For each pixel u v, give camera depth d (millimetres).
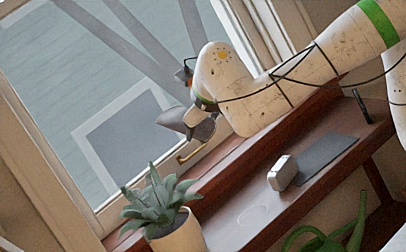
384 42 1876
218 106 1958
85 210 2580
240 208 2520
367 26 1858
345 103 2773
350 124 2630
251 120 1902
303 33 2774
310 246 2690
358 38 1862
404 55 1902
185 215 2401
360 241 2693
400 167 3058
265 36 2818
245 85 1918
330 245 2632
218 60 1941
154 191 2294
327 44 1884
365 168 2915
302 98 1918
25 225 2379
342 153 2499
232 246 2358
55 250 2430
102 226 2613
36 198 2360
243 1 2790
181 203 2307
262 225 2374
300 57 1906
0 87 2420
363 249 2802
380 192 2936
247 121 1902
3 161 2317
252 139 2694
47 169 2378
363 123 2594
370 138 2522
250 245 2340
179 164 2729
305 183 2456
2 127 2305
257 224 2392
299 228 2612
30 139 2346
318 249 2717
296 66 1864
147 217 2319
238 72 1931
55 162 2520
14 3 2420
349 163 2506
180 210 2435
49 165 2384
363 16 1865
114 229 2633
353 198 2961
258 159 2728
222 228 2471
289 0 2736
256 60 2859
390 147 3026
